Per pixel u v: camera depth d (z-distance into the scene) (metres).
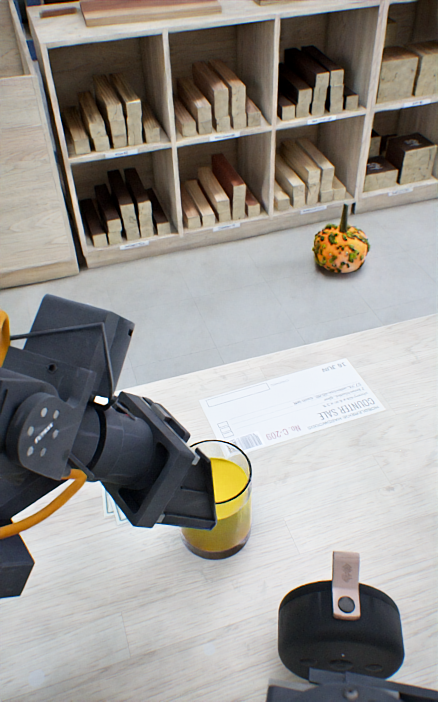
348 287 2.505
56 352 0.459
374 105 2.541
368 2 2.277
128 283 2.564
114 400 0.475
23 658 0.587
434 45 2.600
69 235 2.444
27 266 2.473
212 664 0.579
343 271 2.528
